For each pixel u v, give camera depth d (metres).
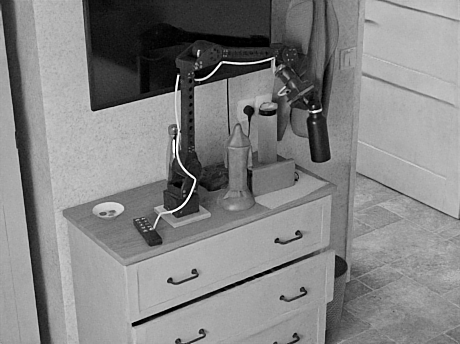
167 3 2.992
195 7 3.063
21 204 3.152
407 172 5.025
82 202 3.253
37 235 3.403
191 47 2.991
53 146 3.103
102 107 2.986
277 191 3.305
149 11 2.963
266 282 3.274
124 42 2.948
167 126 3.357
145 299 3.016
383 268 4.396
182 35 3.072
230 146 3.107
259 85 3.549
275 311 3.364
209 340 3.212
